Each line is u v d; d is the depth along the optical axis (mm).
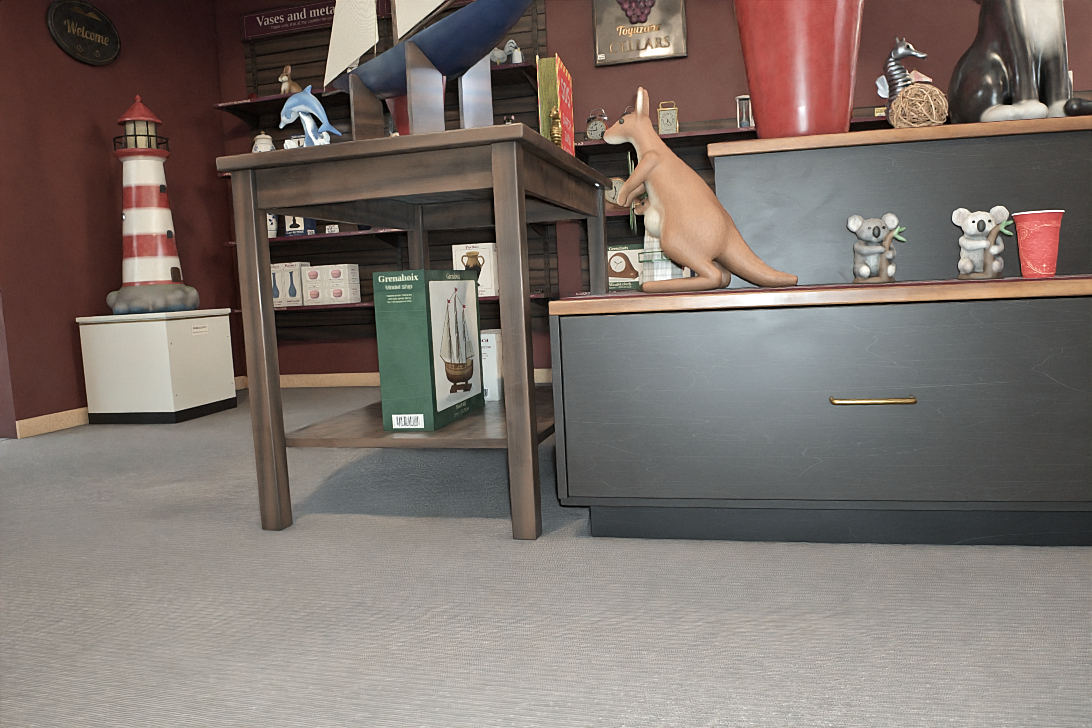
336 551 1530
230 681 1015
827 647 1029
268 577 1400
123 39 3650
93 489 2142
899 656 991
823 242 1597
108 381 3333
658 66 3761
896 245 1563
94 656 1099
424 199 2323
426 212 2440
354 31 1946
